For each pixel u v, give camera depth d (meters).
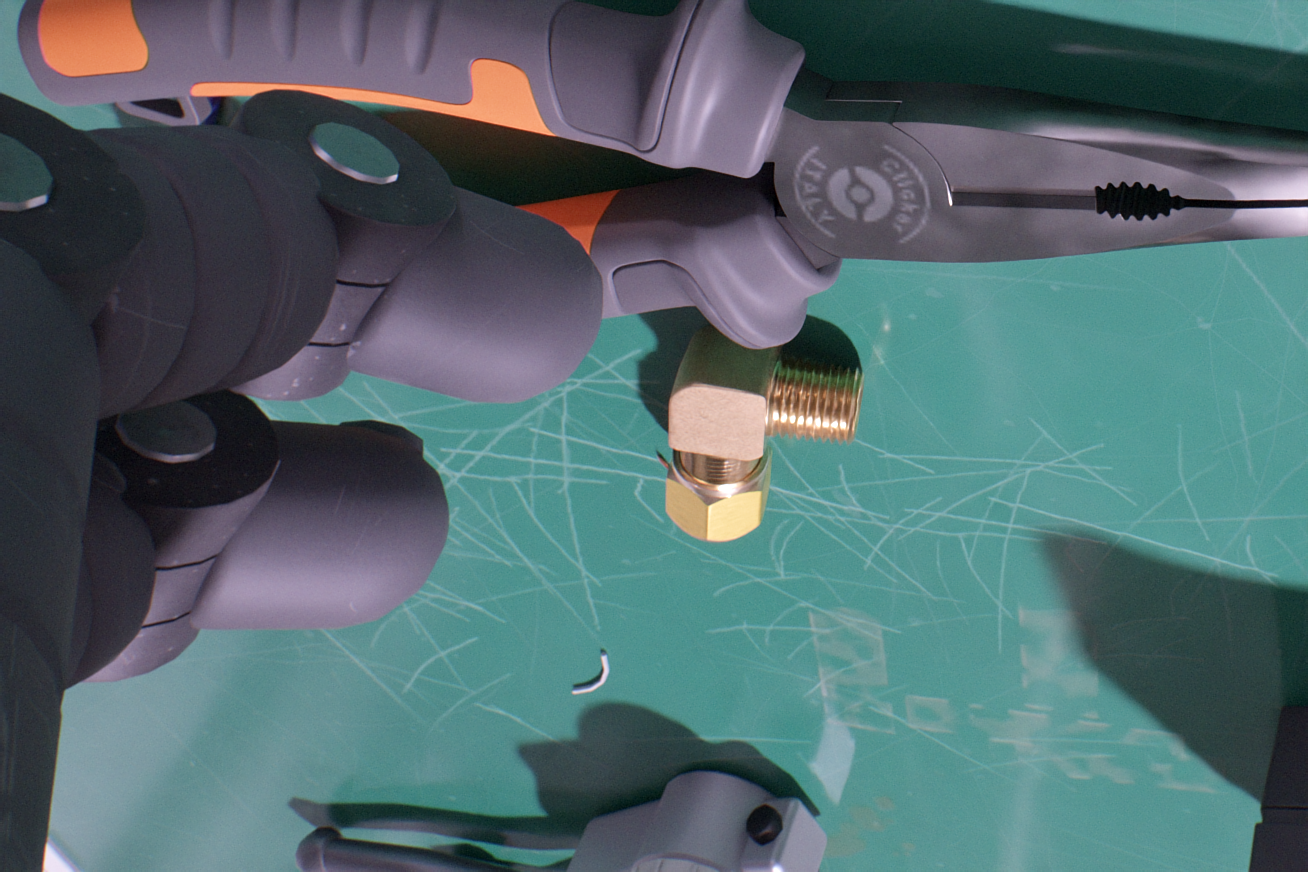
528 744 0.352
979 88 0.214
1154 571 0.270
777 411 0.250
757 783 0.339
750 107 0.208
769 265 0.222
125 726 0.394
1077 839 0.321
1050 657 0.290
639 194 0.235
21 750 0.069
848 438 0.251
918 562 0.284
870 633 0.299
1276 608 0.268
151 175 0.110
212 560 0.130
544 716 0.344
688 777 0.338
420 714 0.356
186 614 0.132
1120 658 0.286
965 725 0.309
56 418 0.086
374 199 0.129
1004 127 0.206
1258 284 0.230
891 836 0.338
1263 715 0.285
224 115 0.262
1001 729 0.307
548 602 0.319
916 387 0.259
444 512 0.146
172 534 0.125
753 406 0.247
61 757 0.412
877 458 0.271
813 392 0.250
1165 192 0.212
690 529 0.265
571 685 0.334
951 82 0.223
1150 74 0.214
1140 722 0.295
